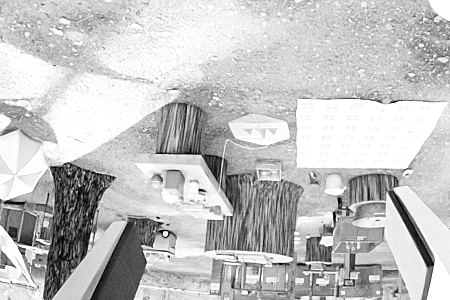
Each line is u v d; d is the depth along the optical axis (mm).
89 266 88
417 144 2799
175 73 2266
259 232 3635
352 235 4027
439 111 2298
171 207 5457
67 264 3835
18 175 3315
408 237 81
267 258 3954
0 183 3243
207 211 3284
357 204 3554
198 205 3202
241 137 3010
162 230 7338
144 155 2440
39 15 1791
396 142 2813
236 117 2716
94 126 3078
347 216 4121
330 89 2261
